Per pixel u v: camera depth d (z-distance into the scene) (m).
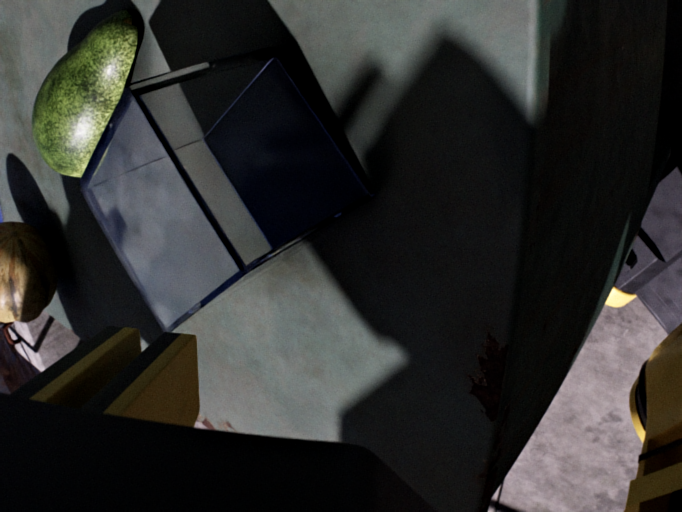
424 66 0.202
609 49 0.309
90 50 0.281
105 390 0.088
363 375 0.294
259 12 0.237
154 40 0.288
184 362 0.115
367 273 0.262
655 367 0.591
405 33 0.201
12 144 0.476
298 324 0.309
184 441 0.056
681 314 0.988
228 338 0.359
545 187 0.249
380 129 0.226
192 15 0.263
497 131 0.196
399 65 0.208
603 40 0.292
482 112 0.196
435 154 0.215
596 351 1.333
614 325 1.275
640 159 0.526
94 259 0.444
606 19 0.290
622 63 0.352
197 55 0.272
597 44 0.281
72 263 0.480
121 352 0.113
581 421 1.440
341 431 0.327
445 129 0.208
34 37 0.374
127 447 0.054
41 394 0.082
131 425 0.058
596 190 0.354
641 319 1.223
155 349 0.110
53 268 0.474
